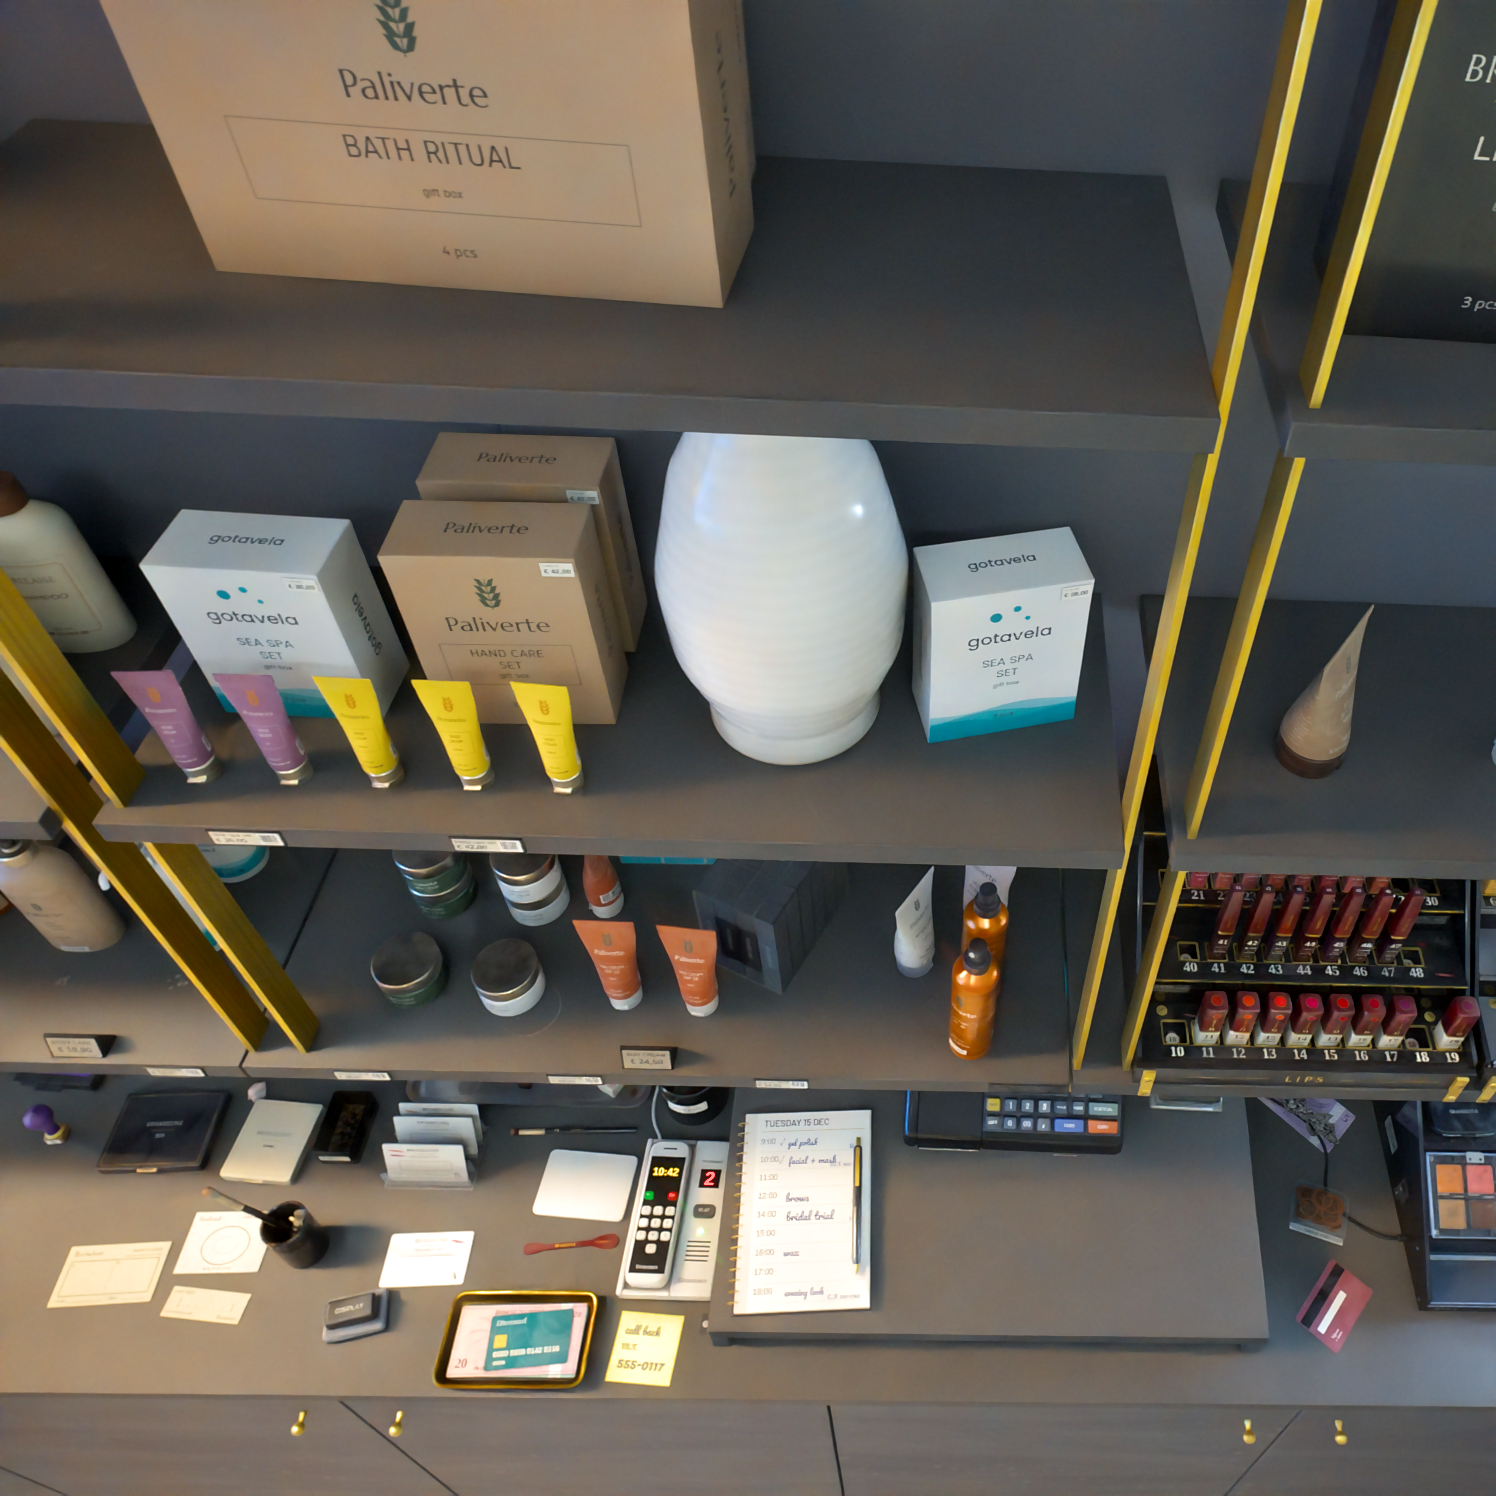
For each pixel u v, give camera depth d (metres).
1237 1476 1.576
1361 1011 1.144
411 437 0.970
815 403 0.618
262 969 1.064
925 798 0.922
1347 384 0.655
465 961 1.220
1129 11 0.748
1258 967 1.177
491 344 0.638
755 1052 1.170
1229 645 0.798
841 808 0.911
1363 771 0.963
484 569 0.837
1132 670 1.164
